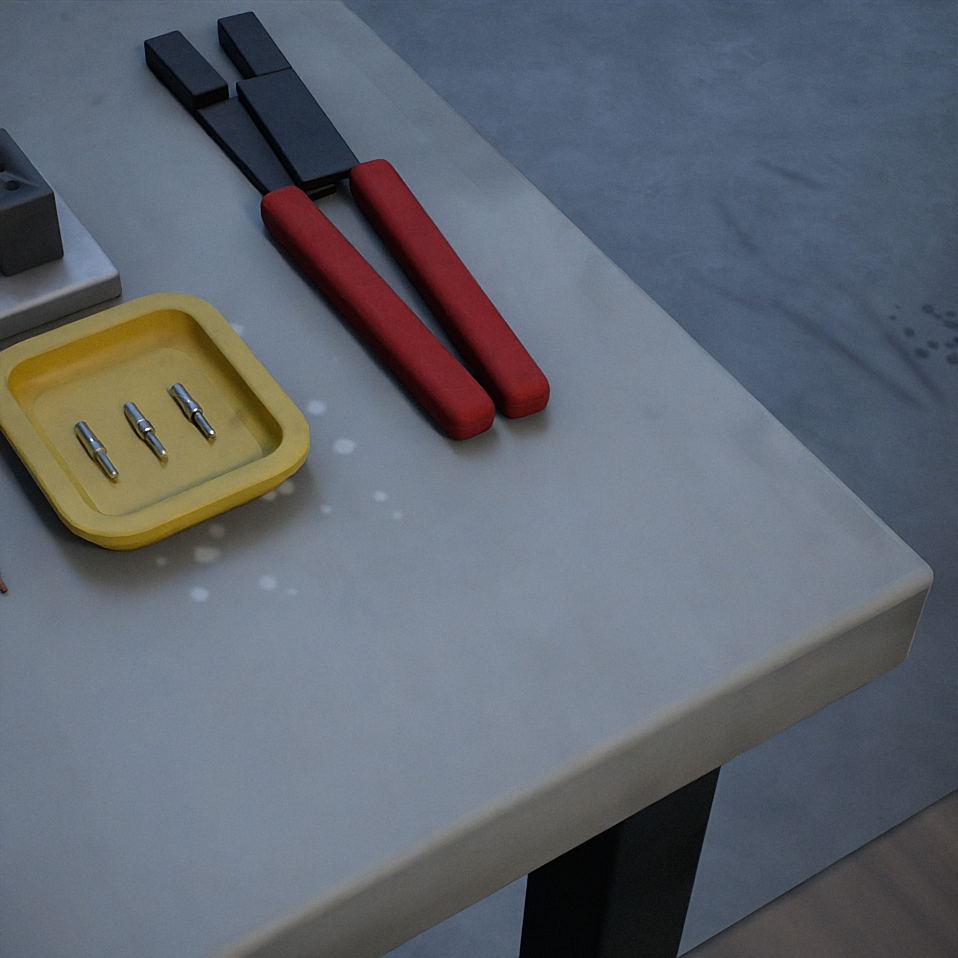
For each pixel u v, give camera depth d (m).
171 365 0.517
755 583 0.479
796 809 1.501
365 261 0.540
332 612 0.467
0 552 0.475
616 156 2.061
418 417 0.514
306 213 0.551
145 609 0.465
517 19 2.231
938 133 2.116
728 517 0.494
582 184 2.025
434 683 0.453
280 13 0.641
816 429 1.790
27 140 0.588
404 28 2.207
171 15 0.637
